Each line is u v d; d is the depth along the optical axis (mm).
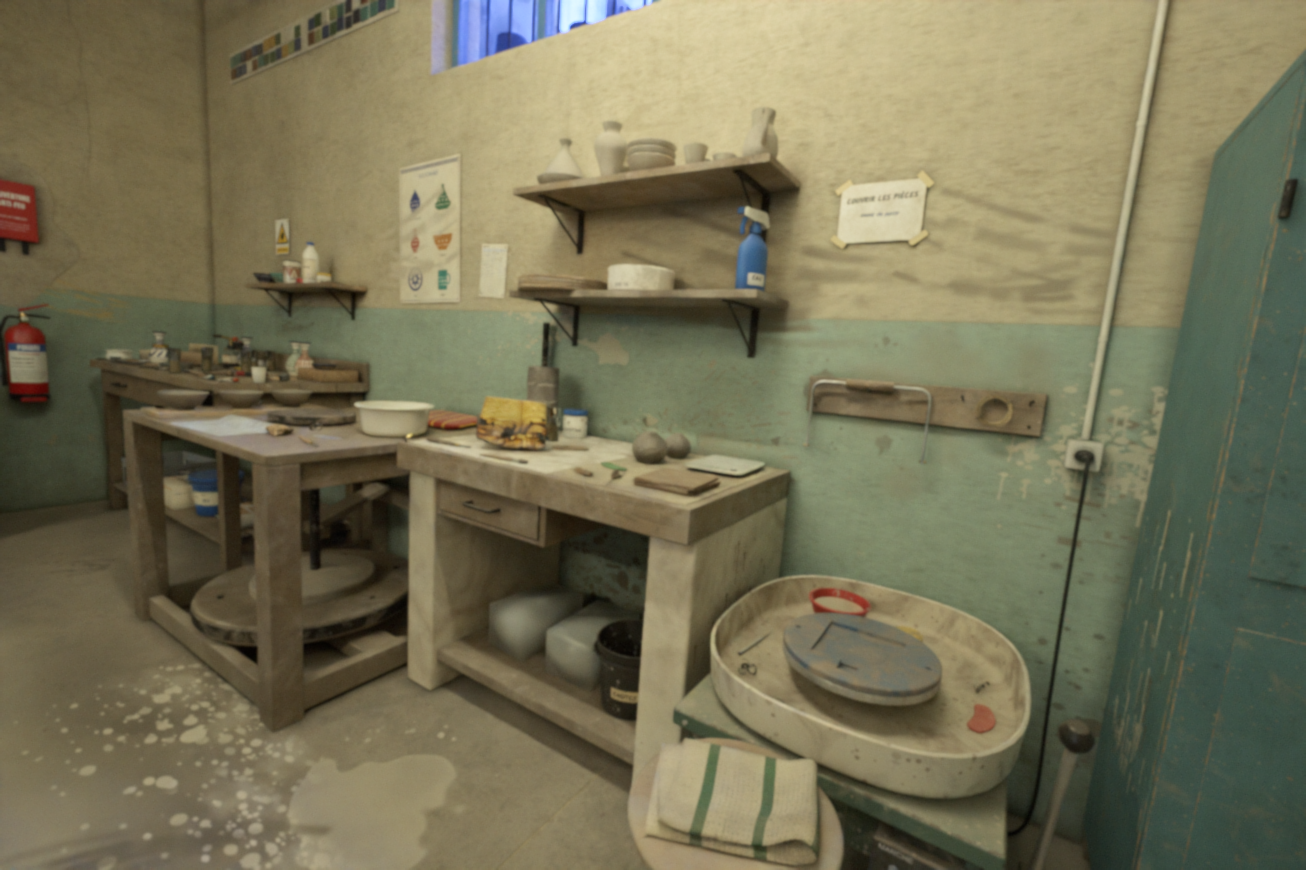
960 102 1359
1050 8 1253
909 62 1411
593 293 1703
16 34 2843
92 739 1446
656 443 1564
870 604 1484
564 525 1496
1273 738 827
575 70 1967
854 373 1538
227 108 3369
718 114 1695
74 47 3015
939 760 833
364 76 2621
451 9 2411
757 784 795
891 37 1428
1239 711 844
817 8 1519
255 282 3353
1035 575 1350
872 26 1450
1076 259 1264
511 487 1415
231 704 1618
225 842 1184
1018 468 1351
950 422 1408
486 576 1874
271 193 3168
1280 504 804
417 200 2479
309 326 3054
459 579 1779
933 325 1425
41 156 2968
